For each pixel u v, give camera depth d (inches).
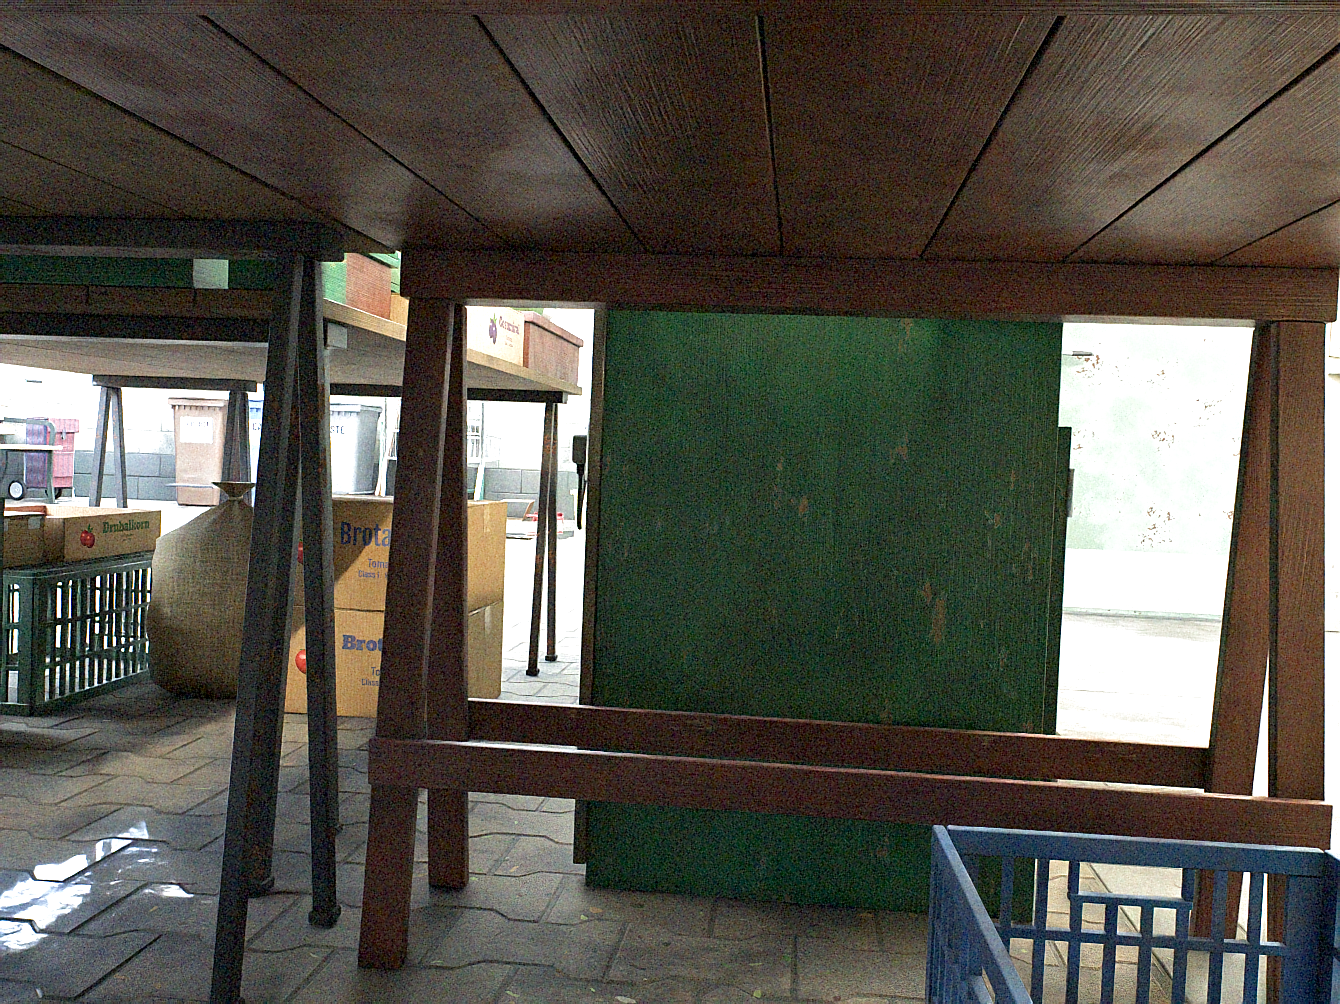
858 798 47.04
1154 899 42.43
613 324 58.09
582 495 62.85
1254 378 50.11
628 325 58.01
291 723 90.97
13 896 54.97
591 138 32.57
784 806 47.37
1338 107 27.26
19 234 47.80
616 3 17.14
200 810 68.79
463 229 46.85
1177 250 45.17
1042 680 56.38
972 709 56.78
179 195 42.51
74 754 79.65
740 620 57.86
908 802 46.83
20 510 109.78
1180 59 24.56
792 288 49.88
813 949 52.64
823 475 57.21
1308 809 45.18
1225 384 178.19
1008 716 56.60
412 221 45.62
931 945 42.48
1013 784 46.36
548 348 108.62
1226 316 48.02
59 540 97.24
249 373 107.57
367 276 82.31
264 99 30.13
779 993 48.14
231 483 99.94
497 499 388.31
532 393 116.97
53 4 18.10
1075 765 54.50
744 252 49.44
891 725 55.68
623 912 56.11
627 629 58.49
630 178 37.08
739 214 41.84
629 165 35.43
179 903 55.01
